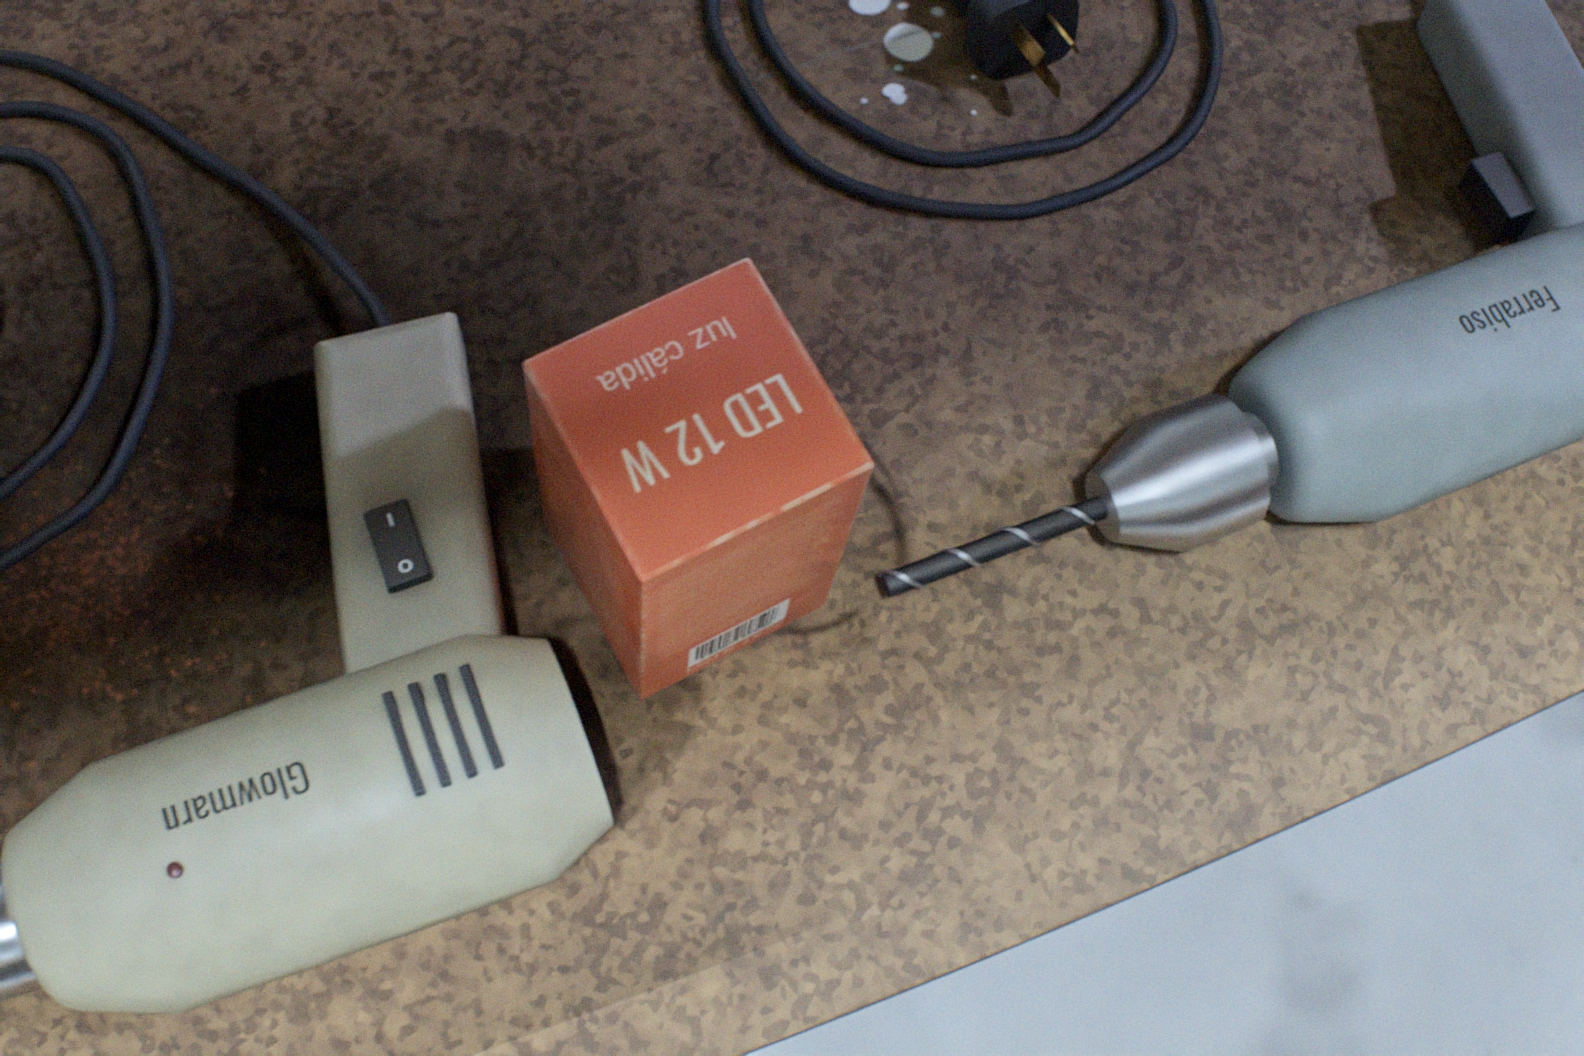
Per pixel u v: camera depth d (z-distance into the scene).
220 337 0.550
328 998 0.487
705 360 0.431
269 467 0.537
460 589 0.483
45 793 0.499
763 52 0.600
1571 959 0.698
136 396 0.541
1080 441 0.561
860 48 0.604
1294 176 0.602
